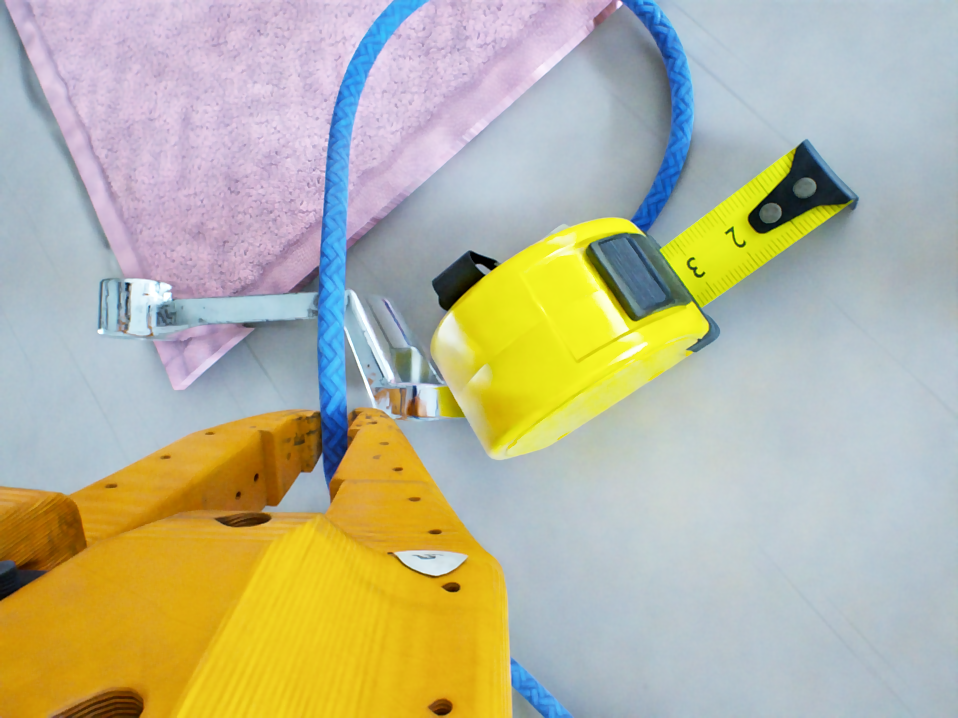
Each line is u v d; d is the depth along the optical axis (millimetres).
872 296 133
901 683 129
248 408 204
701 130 148
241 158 203
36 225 254
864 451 132
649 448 151
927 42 130
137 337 189
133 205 224
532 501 163
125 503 80
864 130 134
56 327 247
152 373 223
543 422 117
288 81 195
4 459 258
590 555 156
